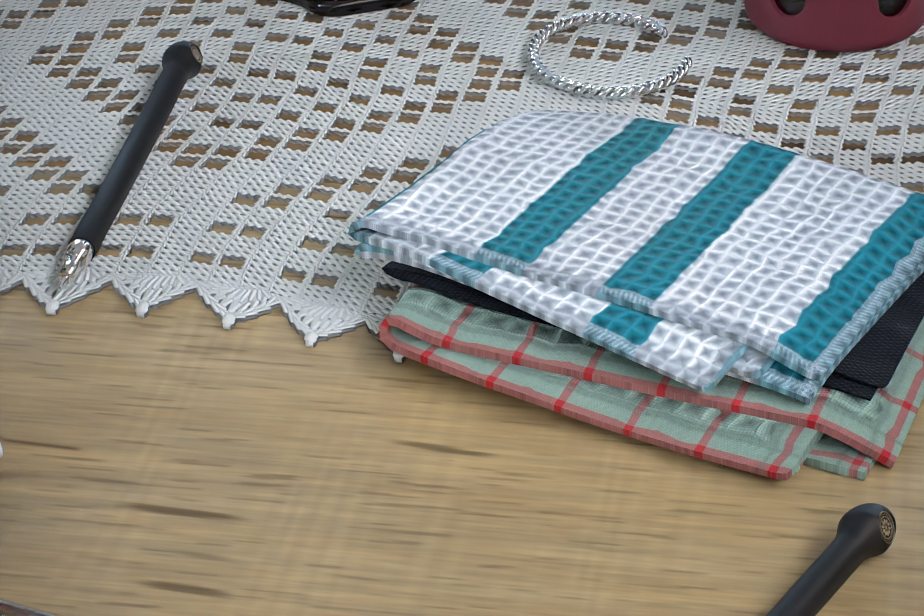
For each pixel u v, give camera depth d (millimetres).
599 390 719
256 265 795
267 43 931
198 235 812
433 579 661
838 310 724
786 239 752
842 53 911
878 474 695
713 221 762
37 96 900
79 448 717
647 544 671
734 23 934
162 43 934
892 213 765
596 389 719
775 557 665
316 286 784
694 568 662
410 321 737
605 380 719
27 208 831
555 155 800
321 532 680
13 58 926
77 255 789
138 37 938
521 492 693
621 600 651
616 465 702
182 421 727
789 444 695
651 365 710
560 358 726
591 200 775
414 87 897
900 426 705
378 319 766
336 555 671
